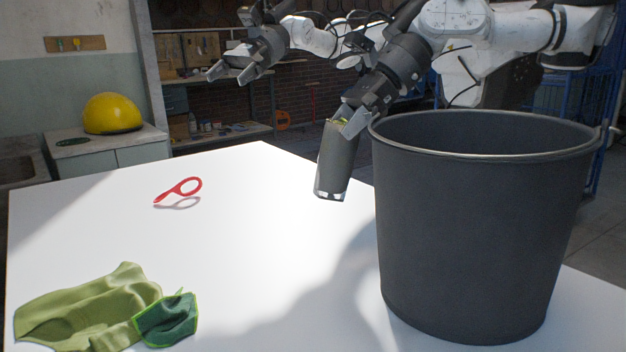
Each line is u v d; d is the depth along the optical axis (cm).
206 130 470.8
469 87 113.5
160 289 65.9
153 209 103.1
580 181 48.5
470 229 48.3
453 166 46.3
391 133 67.4
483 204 46.7
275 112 476.9
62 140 154.7
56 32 166.9
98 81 180.0
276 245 83.3
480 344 55.0
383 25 127.6
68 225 96.3
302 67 549.5
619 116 492.9
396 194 53.2
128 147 154.0
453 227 49.0
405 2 72.8
